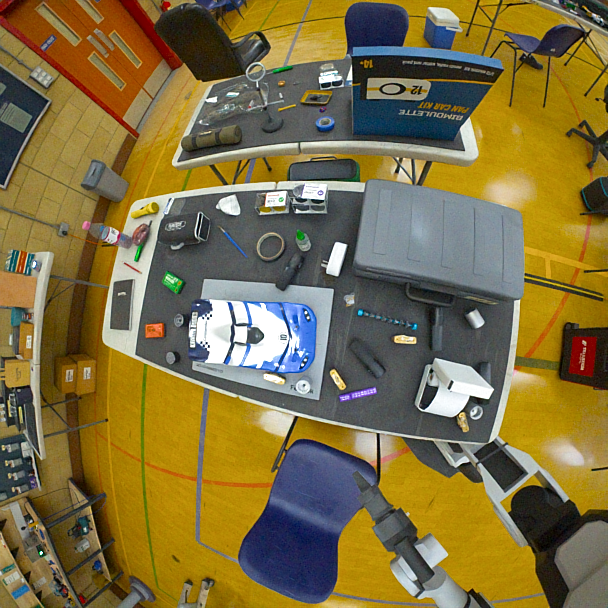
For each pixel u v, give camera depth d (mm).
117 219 1957
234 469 1323
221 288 606
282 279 531
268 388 542
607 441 585
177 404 1493
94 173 1565
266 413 1304
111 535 1689
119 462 1656
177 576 1373
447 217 374
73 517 1565
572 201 831
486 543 777
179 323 628
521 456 335
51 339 1638
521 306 946
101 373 1797
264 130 639
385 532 318
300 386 496
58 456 1593
